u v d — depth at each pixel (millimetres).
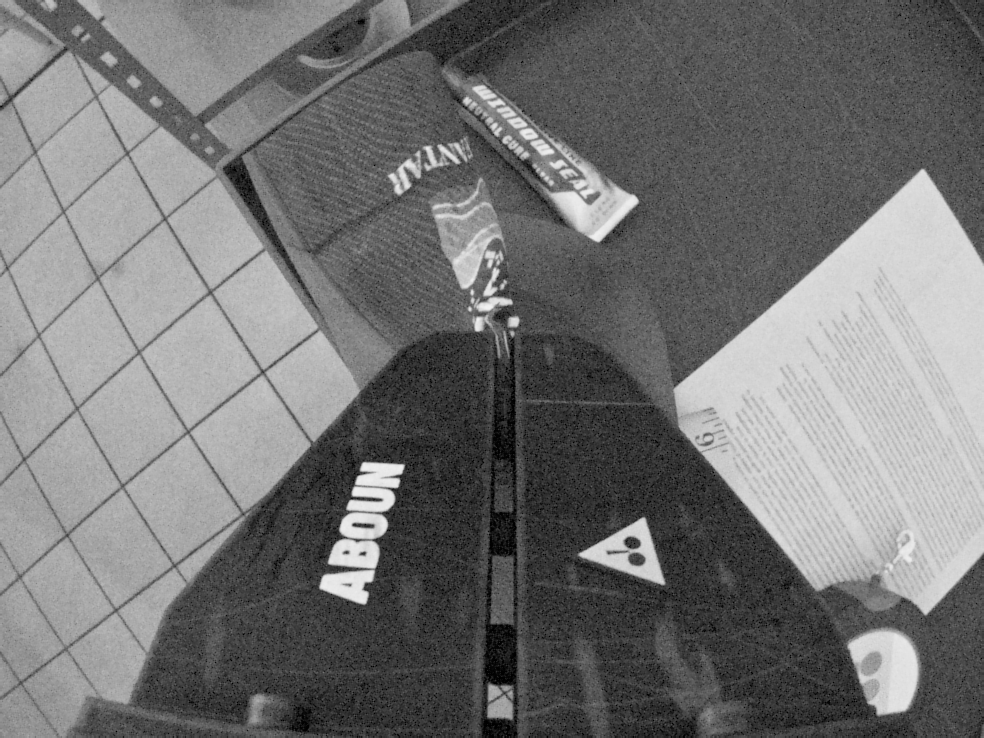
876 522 297
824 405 299
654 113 305
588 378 93
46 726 1133
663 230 303
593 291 210
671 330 301
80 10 402
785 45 306
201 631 57
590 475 76
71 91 1181
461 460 78
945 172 304
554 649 56
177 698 50
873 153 304
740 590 60
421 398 89
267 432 1155
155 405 1157
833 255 302
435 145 108
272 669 54
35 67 1184
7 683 1136
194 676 53
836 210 303
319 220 114
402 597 61
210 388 1158
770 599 59
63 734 1132
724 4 307
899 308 301
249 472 1152
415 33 263
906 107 305
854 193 303
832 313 301
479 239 108
